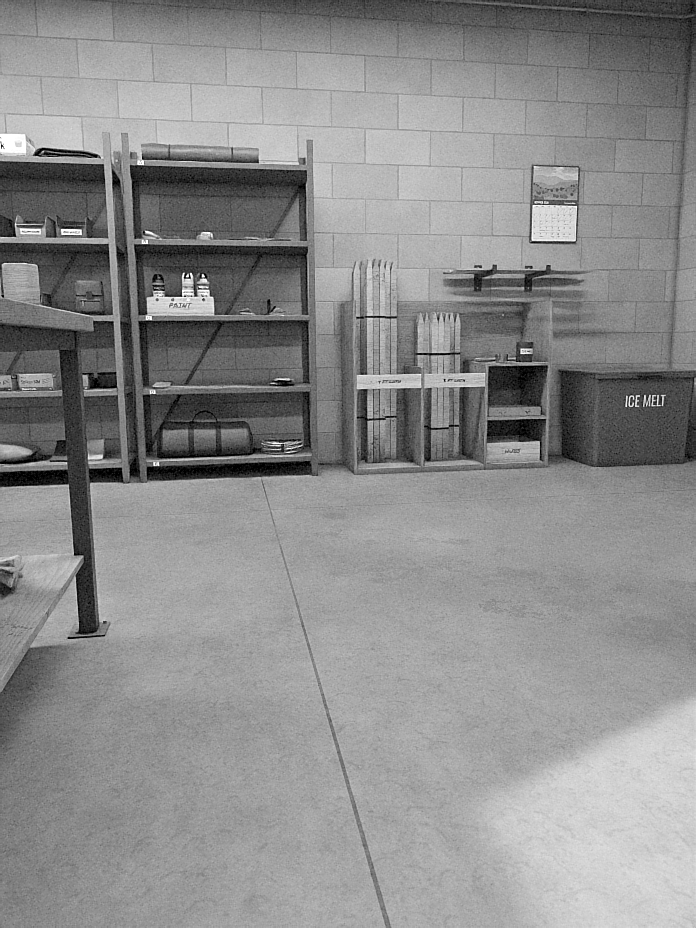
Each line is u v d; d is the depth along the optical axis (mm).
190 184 4208
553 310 4700
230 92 4167
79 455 1858
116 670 1716
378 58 4274
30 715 1511
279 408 4500
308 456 4175
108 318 3873
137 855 1094
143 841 1125
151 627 1974
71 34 3983
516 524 3046
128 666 1737
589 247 4674
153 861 1081
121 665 1742
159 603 2157
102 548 2744
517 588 2259
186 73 4112
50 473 4330
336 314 4468
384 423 4392
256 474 4262
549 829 1144
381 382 4155
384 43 4266
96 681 1661
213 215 4256
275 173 3983
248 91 4182
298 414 4526
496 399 4713
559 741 1395
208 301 3986
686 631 1915
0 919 975
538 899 1001
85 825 1164
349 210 4383
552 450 4853
